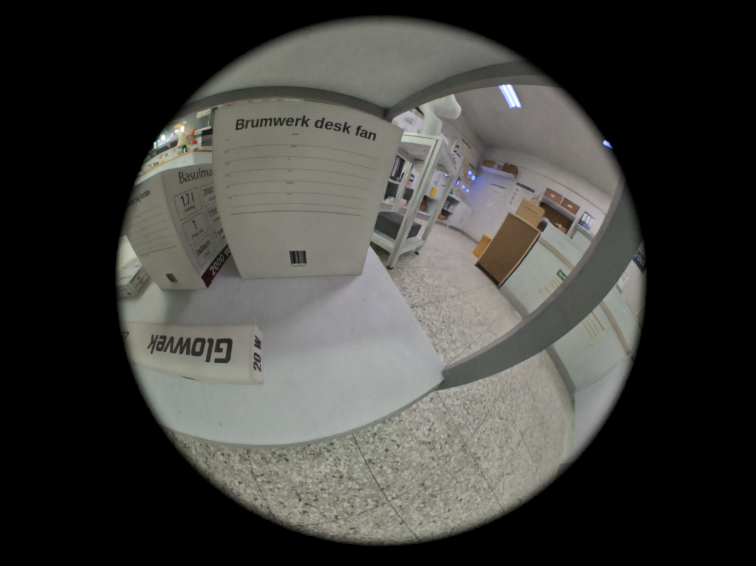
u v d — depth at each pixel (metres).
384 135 0.122
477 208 2.795
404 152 0.640
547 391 0.294
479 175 2.445
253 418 0.061
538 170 1.086
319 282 0.254
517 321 0.809
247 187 0.102
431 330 0.533
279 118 0.060
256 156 0.081
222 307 0.133
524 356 0.076
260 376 0.098
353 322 0.212
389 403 0.131
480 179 2.462
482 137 1.656
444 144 0.351
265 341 0.137
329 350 0.166
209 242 0.133
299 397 0.106
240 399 0.068
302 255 0.217
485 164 2.005
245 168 0.083
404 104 0.170
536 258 0.757
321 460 0.122
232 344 0.091
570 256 0.440
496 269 1.189
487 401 0.306
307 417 0.091
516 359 0.084
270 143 0.079
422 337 0.226
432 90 0.094
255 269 0.190
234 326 0.106
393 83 0.106
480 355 0.124
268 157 0.091
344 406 0.115
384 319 0.235
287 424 0.075
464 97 0.734
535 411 0.217
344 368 0.153
